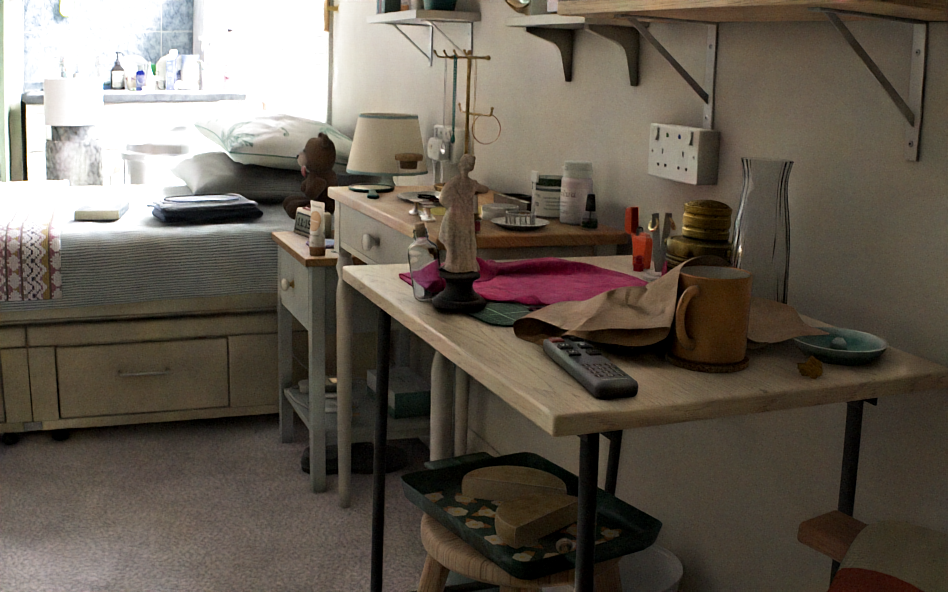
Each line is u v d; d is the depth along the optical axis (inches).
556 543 49.23
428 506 52.91
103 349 107.40
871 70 45.44
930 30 45.72
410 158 97.23
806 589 56.32
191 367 111.34
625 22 67.83
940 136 45.76
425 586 54.27
